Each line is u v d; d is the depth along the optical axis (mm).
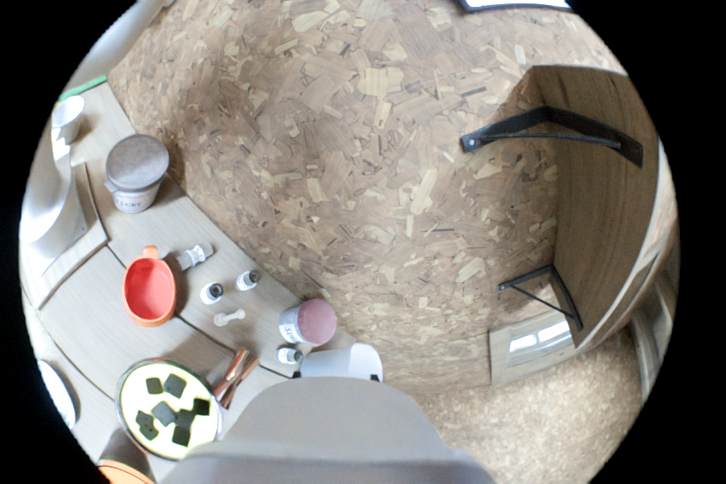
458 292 344
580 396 423
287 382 60
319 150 211
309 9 88
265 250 355
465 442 819
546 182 164
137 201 168
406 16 86
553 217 191
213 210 305
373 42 116
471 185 203
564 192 147
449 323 430
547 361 754
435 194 224
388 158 205
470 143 164
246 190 266
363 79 147
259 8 79
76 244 78
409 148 192
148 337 163
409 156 198
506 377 909
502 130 143
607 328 382
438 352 575
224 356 255
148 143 158
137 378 67
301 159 222
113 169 110
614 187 52
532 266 262
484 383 985
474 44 90
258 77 149
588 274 128
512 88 109
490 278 303
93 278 106
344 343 511
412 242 283
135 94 124
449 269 307
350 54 128
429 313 410
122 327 132
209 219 314
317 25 104
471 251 272
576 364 607
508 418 754
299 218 288
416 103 156
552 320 340
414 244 285
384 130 183
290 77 151
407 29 98
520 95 110
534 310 348
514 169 172
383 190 235
